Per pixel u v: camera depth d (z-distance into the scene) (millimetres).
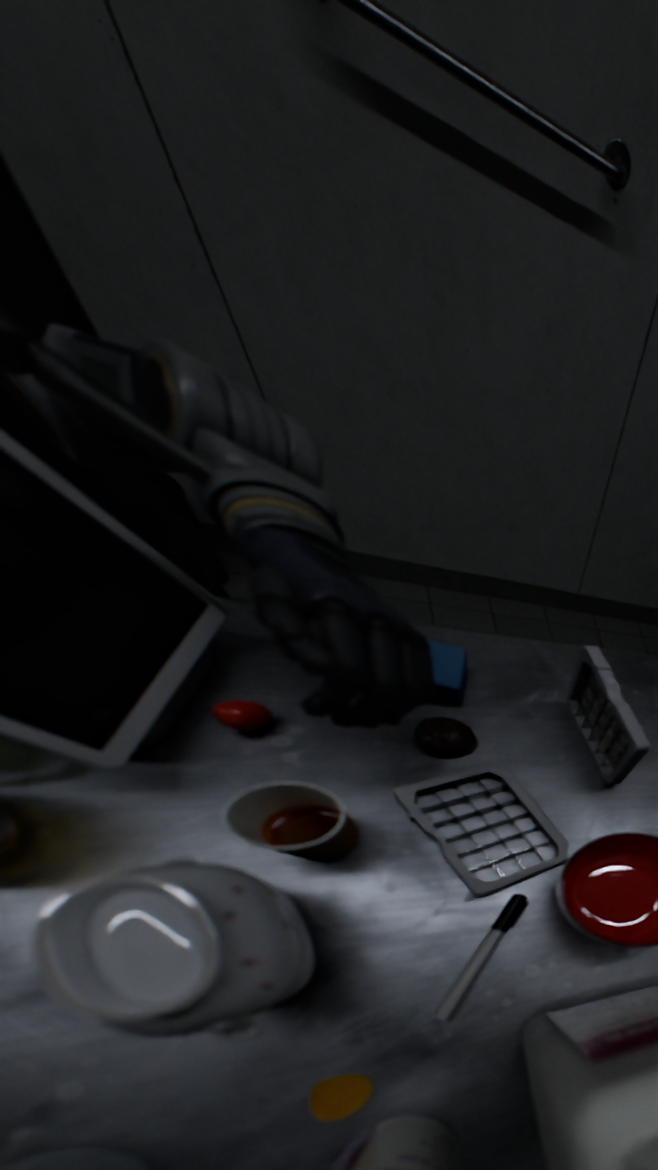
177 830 286
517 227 750
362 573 1353
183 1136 240
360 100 618
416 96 622
